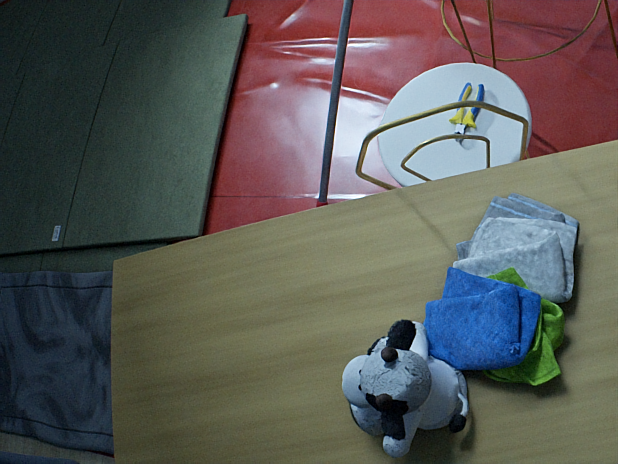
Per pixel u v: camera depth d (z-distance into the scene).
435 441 0.951
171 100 2.112
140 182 2.006
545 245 0.955
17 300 1.908
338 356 1.004
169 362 1.016
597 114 2.034
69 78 2.216
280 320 1.030
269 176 2.039
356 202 1.093
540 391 0.968
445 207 1.079
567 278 0.985
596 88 2.067
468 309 0.955
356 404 0.842
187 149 2.033
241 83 2.180
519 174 1.091
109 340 1.836
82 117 2.134
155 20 2.303
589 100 2.054
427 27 2.197
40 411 1.793
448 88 1.559
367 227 1.076
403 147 1.512
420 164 1.493
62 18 2.399
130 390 1.002
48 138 2.121
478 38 2.165
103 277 1.908
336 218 1.085
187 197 1.969
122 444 0.970
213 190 2.038
